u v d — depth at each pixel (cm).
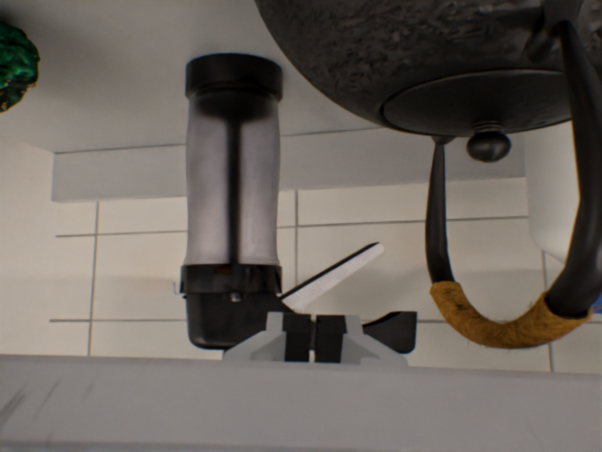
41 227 65.5
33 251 65.3
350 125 54.9
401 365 18.7
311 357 54.8
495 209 52.6
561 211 35.8
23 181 67.1
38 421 14.5
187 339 58.4
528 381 17.0
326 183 56.0
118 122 54.0
